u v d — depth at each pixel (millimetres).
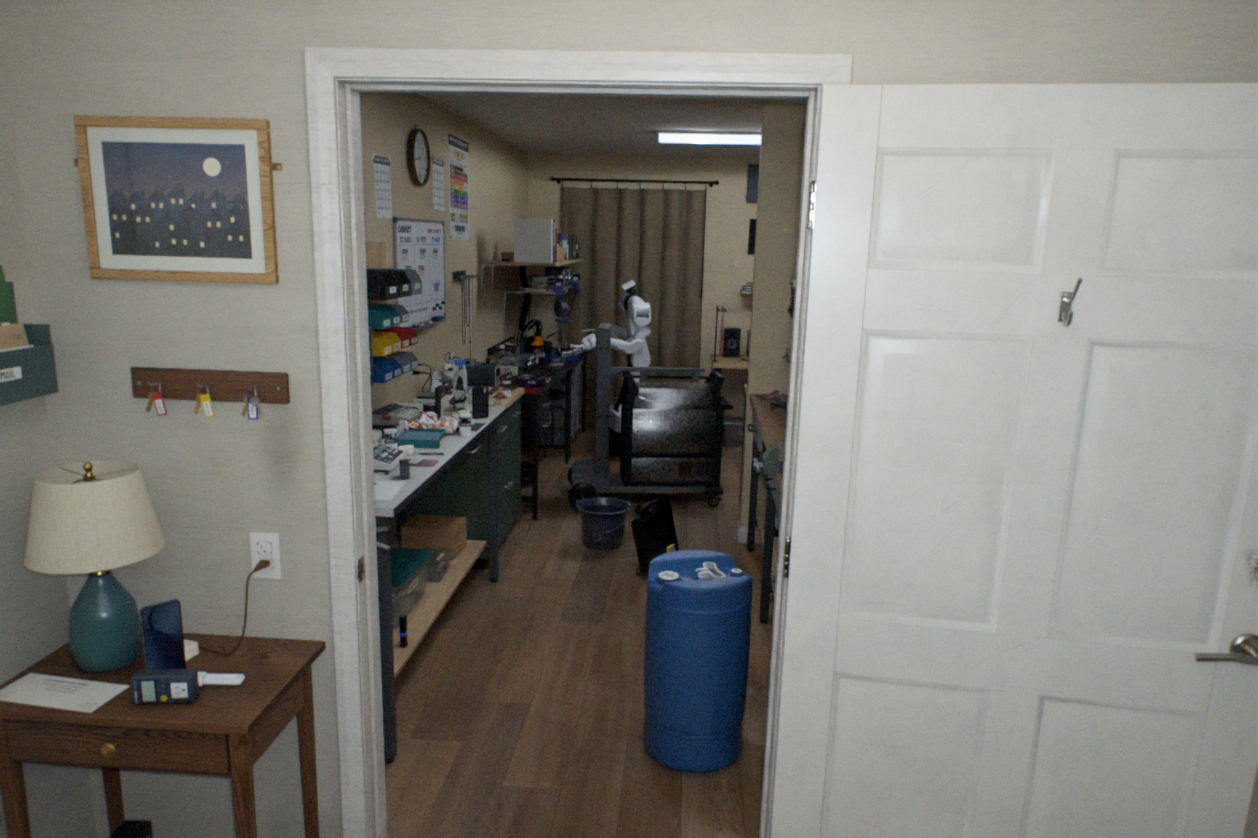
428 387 4854
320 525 1971
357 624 2011
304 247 1841
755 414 4300
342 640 2011
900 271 1695
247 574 2011
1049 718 1830
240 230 1833
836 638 1871
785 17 1677
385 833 2255
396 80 1754
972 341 1705
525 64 1717
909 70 1681
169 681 1716
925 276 1688
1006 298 1670
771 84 1704
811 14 1673
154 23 1767
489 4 1712
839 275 1717
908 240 1683
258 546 1986
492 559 4311
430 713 3140
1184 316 1621
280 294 1866
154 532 1846
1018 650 1806
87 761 1727
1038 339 1675
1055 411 1696
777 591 1965
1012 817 1883
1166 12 1627
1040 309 1663
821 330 1745
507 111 5019
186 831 2172
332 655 2038
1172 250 1604
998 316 1679
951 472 1758
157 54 1779
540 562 4624
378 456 3039
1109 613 1759
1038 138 1604
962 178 1643
